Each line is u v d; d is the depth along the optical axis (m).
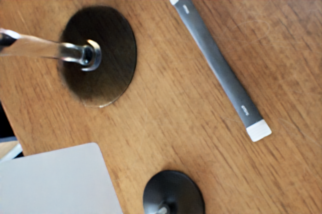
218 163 0.208
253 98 0.196
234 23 0.199
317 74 0.178
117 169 0.247
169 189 0.220
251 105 0.191
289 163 0.188
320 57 0.177
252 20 0.194
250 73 0.196
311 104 0.181
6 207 0.126
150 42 0.227
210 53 0.200
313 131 0.181
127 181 0.243
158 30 0.224
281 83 0.188
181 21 0.215
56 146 0.276
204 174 0.213
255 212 0.199
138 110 0.235
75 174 0.164
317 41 0.178
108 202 0.175
